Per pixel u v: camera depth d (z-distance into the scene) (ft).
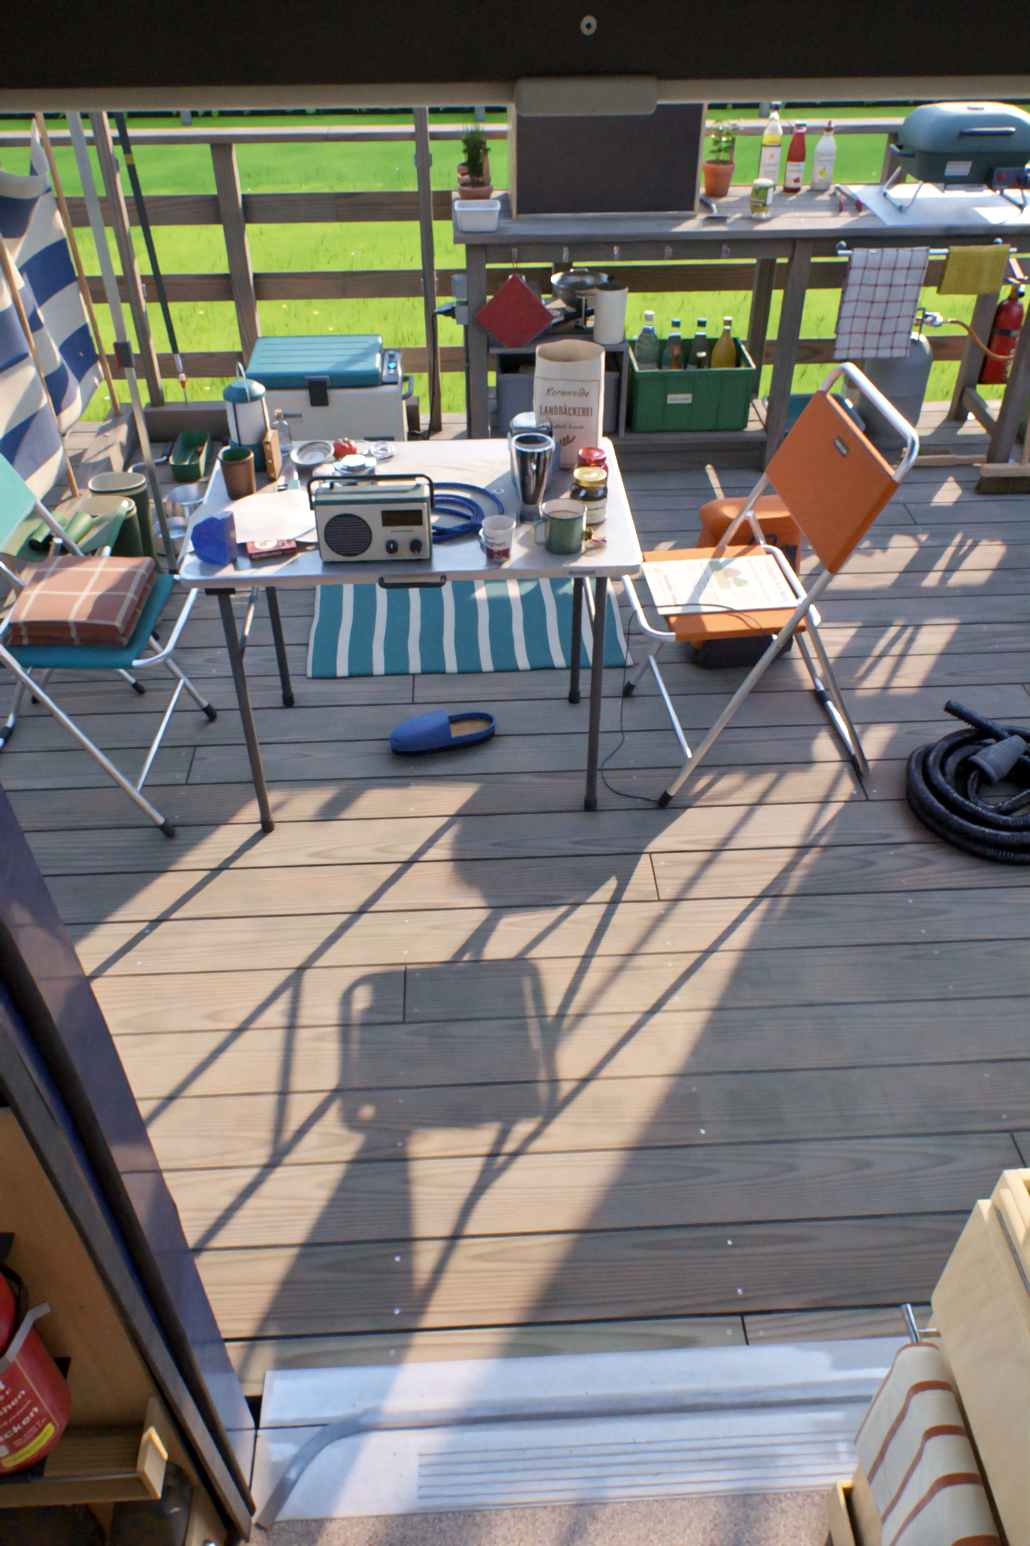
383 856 8.665
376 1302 6.097
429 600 11.411
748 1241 6.347
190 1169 6.704
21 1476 3.681
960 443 14.153
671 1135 6.852
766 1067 7.215
